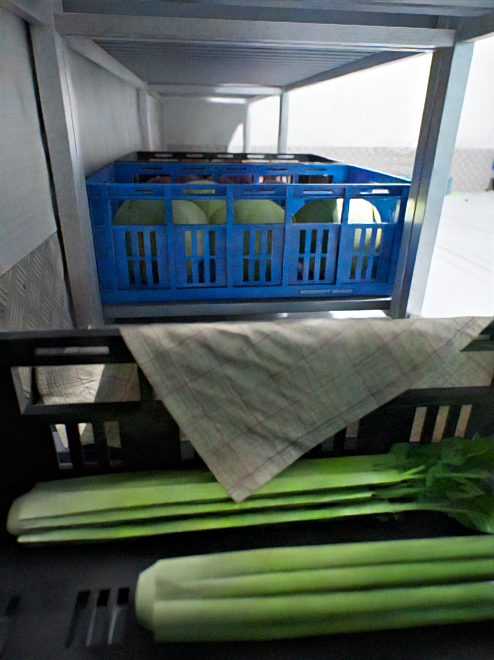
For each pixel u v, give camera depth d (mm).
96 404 361
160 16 619
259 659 265
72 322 724
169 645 271
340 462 370
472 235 2020
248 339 334
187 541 339
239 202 830
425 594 268
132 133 1548
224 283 812
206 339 331
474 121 3167
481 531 352
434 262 1614
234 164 1082
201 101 2891
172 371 332
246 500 334
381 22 652
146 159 1462
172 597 268
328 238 801
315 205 846
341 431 387
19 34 540
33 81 583
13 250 501
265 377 341
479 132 3203
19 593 299
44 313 593
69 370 569
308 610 263
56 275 649
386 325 348
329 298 845
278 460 350
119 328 331
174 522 328
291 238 792
